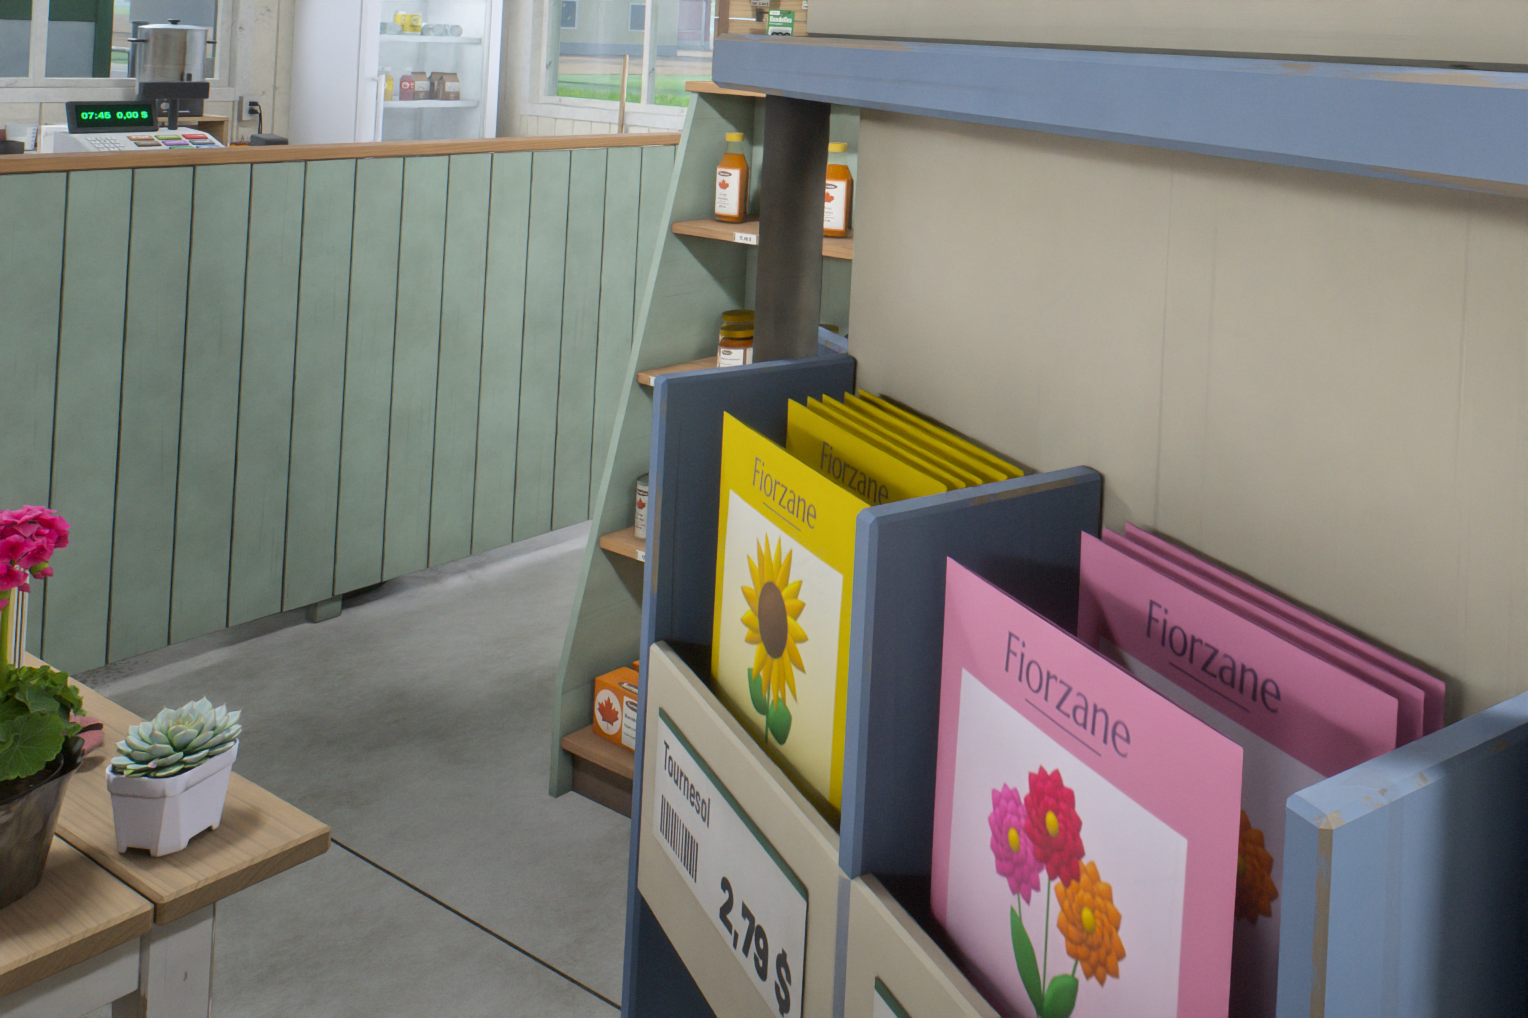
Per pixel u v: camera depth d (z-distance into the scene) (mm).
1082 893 203
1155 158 269
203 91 4396
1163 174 267
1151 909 190
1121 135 227
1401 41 203
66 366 2785
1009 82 254
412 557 3401
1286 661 212
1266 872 212
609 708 2545
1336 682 204
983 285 319
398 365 3354
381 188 3303
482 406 3541
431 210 3408
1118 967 195
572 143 3726
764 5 4230
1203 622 227
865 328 365
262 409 3098
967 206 326
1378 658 211
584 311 3781
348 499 3265
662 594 336
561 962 2102
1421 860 165
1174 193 264
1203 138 209
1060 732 210
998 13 294
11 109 5498
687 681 315
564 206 3717
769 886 272
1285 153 195
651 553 336
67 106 4100
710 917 295
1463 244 208
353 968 2069
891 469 297
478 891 2264
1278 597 230
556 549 3744
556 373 3716
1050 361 295
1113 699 201
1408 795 163
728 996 286
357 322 3267
